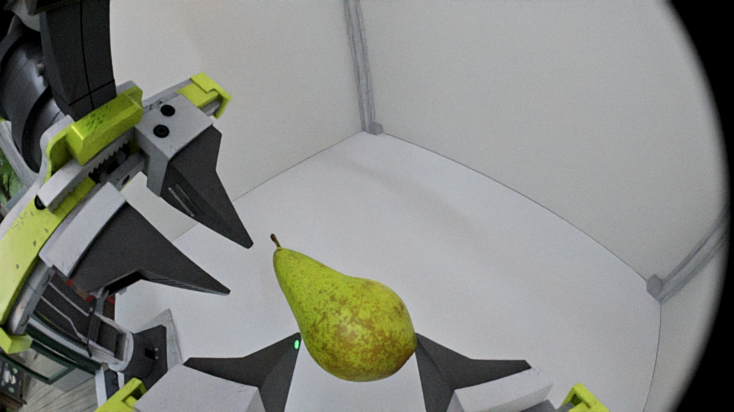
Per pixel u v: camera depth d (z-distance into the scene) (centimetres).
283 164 72.3
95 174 6.0
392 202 54.6
